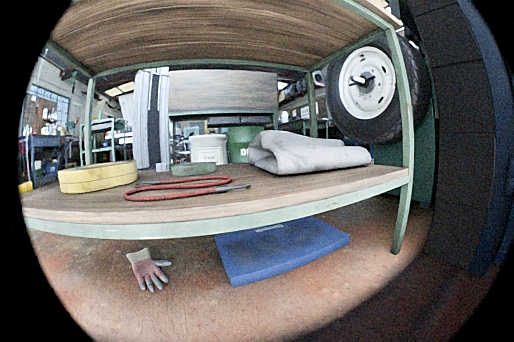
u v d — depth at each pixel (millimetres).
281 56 727
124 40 369
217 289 388
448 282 228
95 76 474
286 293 377
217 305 327
